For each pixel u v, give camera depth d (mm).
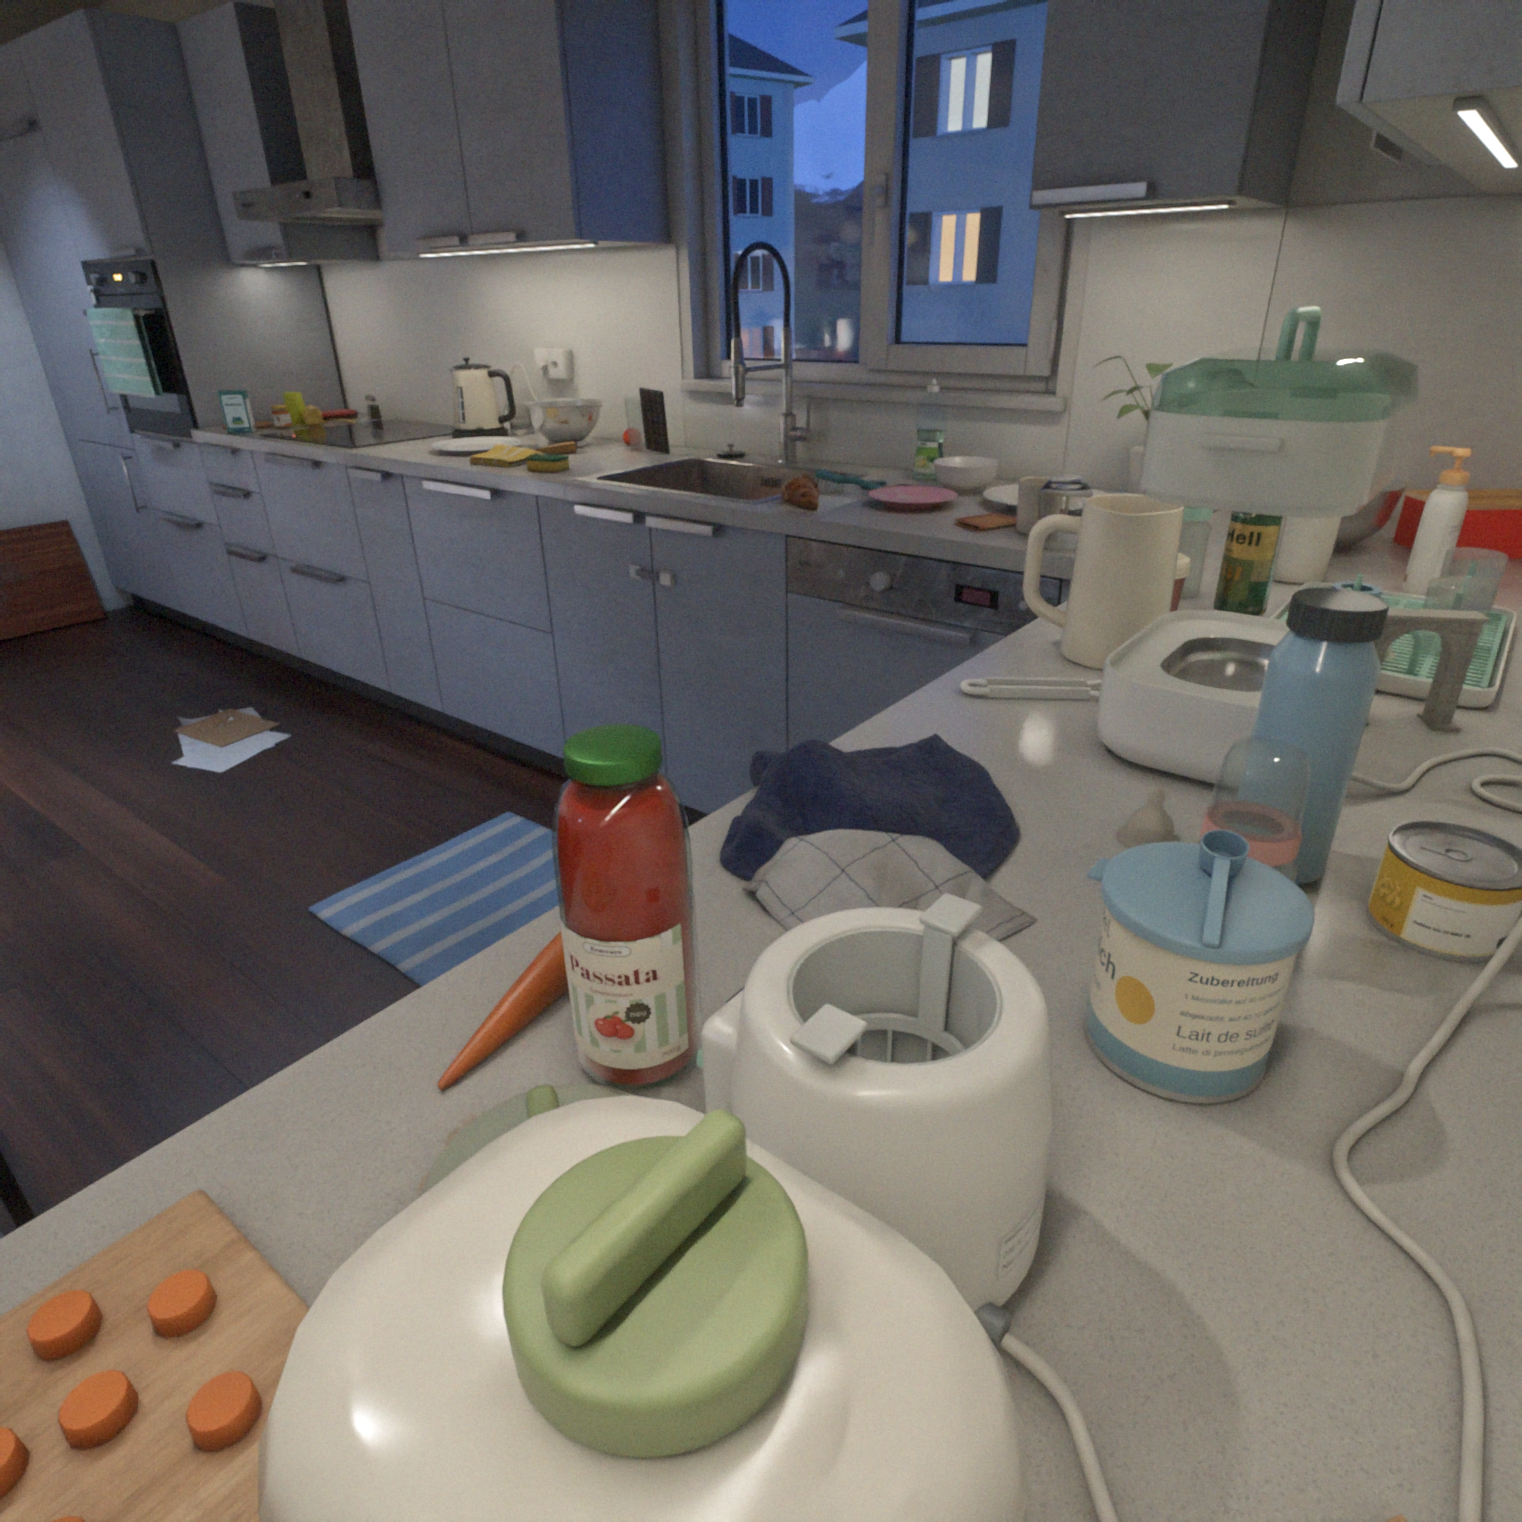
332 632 3396
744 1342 177
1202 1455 373
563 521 2425
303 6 2784
